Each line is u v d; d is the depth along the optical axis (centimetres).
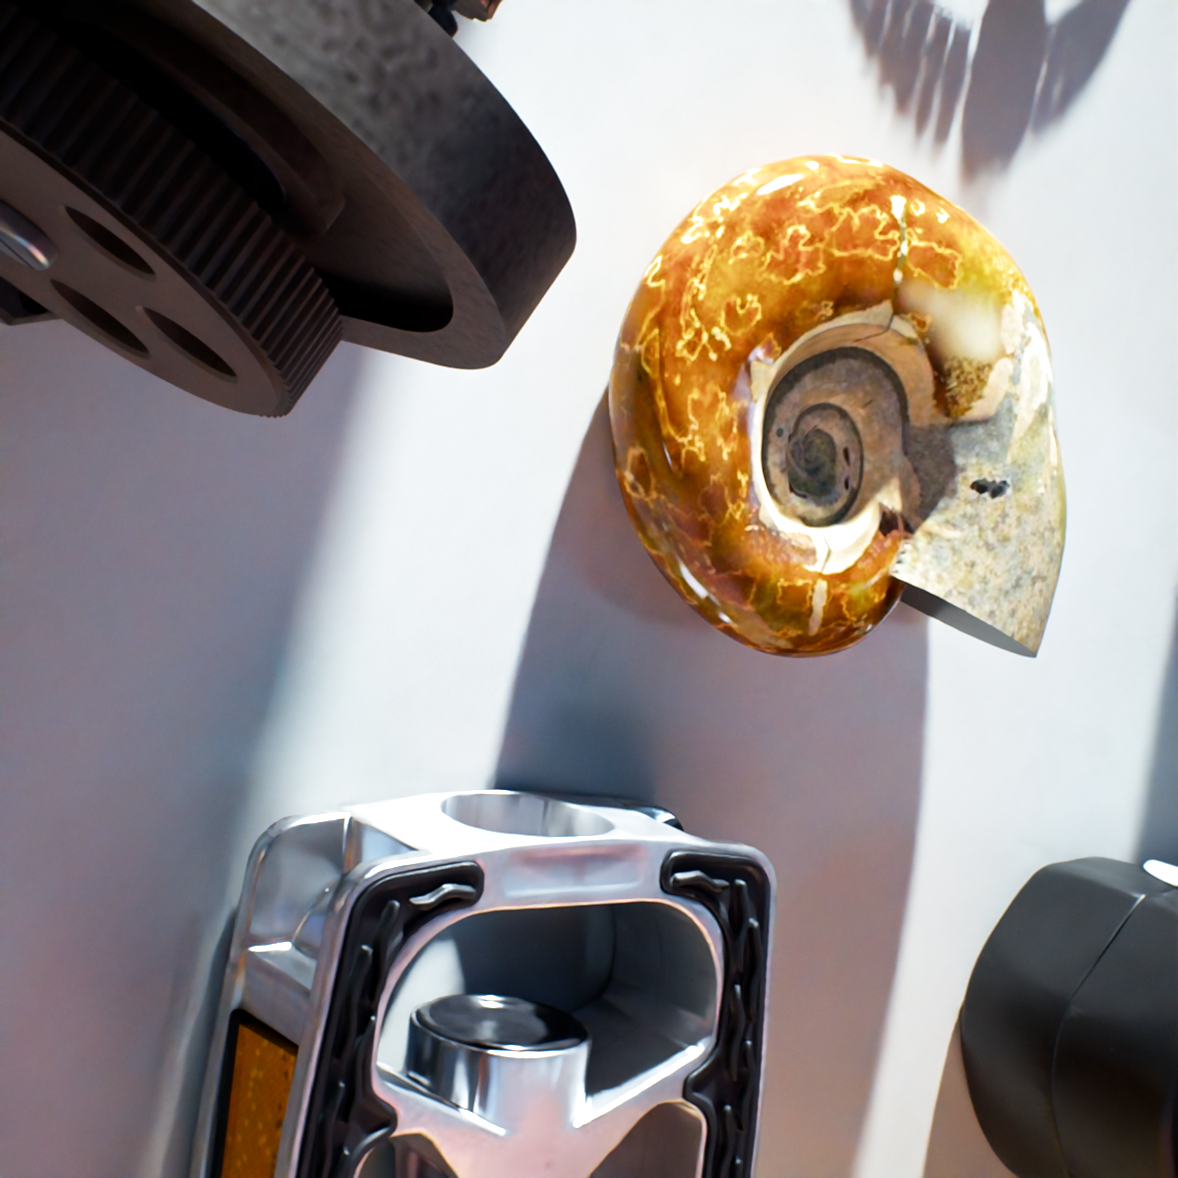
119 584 32.1
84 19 21.8
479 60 33.5
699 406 34.5
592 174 34.8
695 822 37.7
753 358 34.8
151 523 32.2
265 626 33.3
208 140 23.4
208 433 32.4
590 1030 36.4
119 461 31.9
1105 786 42.1
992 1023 40.5
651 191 35.3
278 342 22.8
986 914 41.2
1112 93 39.5
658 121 35.2
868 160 35.8
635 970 36.7
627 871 34.2
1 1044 32.4
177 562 32.5
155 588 32.4
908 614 39.2
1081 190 39.5
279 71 20.0
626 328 34.7
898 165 37.6
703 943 35.3
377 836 33.5
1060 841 41.8
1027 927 40.8
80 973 32.8
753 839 38.4
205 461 32.5
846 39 36.6
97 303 24.8
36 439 31.2
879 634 39.0
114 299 24.2
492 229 21.2
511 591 35.3
